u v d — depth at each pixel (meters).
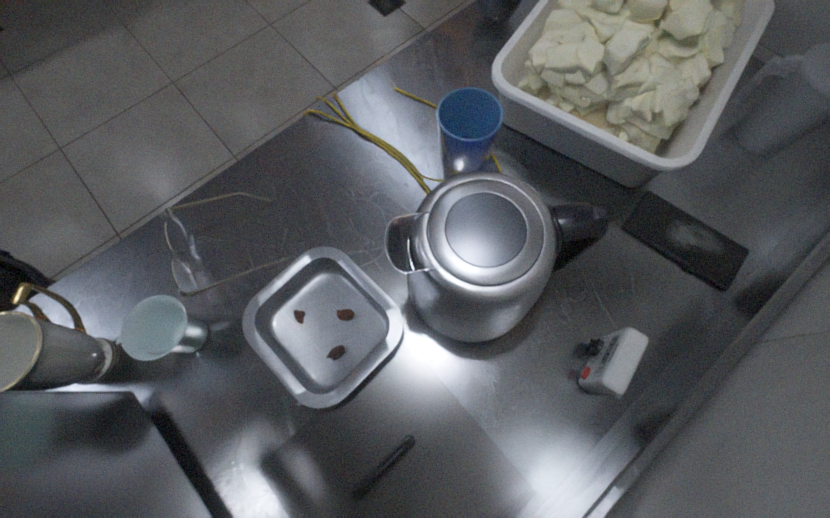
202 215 0.602
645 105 0.499
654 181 0.607
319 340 0.529
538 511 0.454
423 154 0.632
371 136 0.636
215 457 0.486
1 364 0.454
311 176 0.622
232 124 1.698
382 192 0.610
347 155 0.634
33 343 0.483
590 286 0.551
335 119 0.652
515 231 0.346
